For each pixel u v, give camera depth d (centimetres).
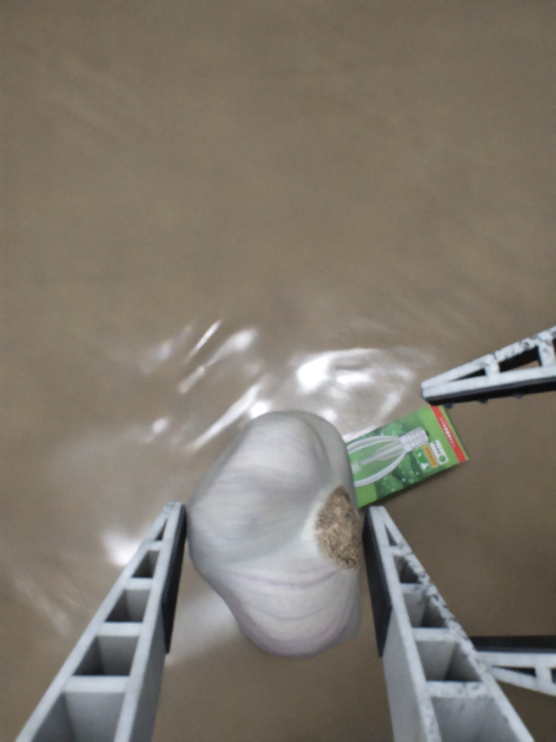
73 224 41.9
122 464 38.4
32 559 37.2
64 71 44.5
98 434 38.8
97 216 42.1
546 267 41.3
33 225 41.9
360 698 35.6
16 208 42.2
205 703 35.5
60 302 40.7
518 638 15.2
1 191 42.5
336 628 16.0
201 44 45.0
